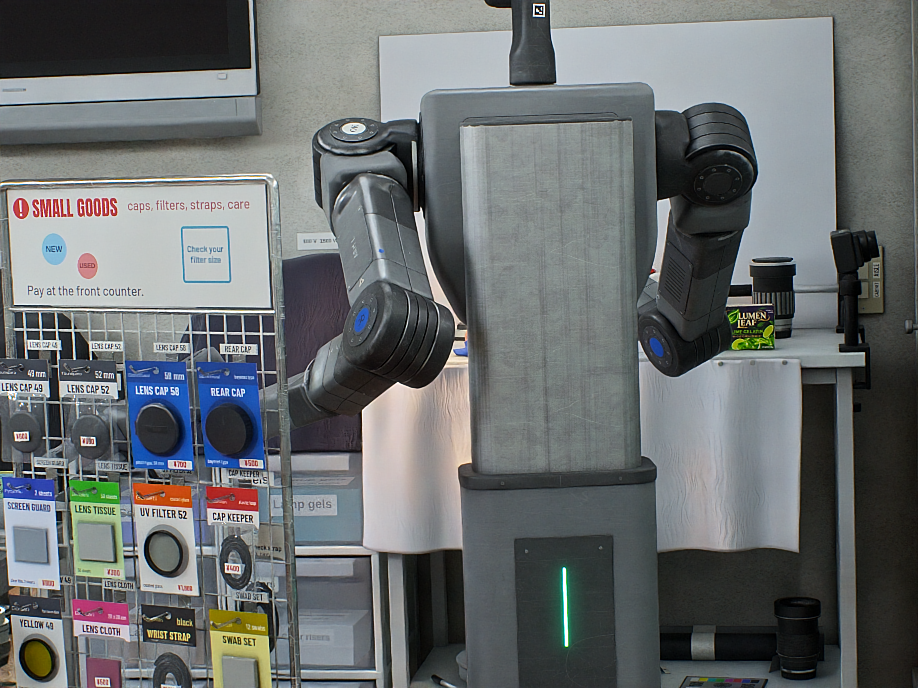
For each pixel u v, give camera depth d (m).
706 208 2.783
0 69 3.855
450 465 3.446
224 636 2.493
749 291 3.664
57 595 2.636
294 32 3.863
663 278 2.943
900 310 3.745
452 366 3.413
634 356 2.569
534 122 2.524
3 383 2.585
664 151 2.712
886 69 3.704
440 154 2.642
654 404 3.361
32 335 3.691
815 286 3.650
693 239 2.823
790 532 3.363
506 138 2.524
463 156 2.546
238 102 3.796
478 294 2.548
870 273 3.739
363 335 2.445
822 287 3.647
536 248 2.540
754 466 3.362
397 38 3.829
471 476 2.558
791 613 3.554
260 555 2.552
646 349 3.057
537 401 2.558
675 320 2.968
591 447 2.567
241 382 2.443
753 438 3.356
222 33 3.782
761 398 3.350
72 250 2.573
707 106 2.761
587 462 2.569
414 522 3.440
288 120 3.882
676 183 2.727
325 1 3.848
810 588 3.823
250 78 3.787
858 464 3.786
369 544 3.484
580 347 2.554
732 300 3.745
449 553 3.922
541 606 2.566
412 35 3.824
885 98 3.709
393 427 3.440
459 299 2.662
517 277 2.542
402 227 2.595
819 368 3.352
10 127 3.869
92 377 2.527
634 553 2.567
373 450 3.454
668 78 3.752
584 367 2.557
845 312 3.354
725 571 3.844
